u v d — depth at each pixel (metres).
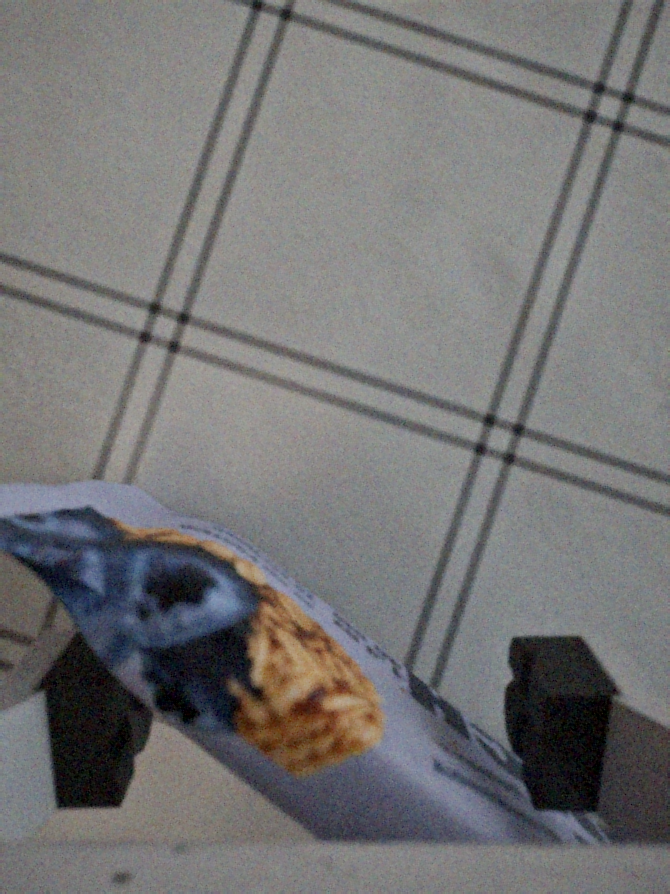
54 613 0.129
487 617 0.129
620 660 0.092
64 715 0.084
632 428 0.130
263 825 0.128
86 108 0.130
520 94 0.131
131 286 0.130
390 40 0.131
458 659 0.129
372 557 0.129
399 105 0.130
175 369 0.129
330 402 0.130
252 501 0.129
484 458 0.130
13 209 0.130
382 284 0.130
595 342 0.130
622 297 0.130
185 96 0.130
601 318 0.130
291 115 0.130
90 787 0.087
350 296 0.130
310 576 0.129
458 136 0.131
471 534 0.129
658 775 0.079
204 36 0.130
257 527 0.129
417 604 0.129
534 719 0.089
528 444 0.130
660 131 0.131
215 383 0.129
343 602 0.129
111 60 0.130
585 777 0.087
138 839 0.128
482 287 0.130
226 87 0.130
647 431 0.130
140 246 0.130
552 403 0.130
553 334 0.130
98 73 0.130
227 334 0.130
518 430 0.130
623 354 0.130
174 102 0.130
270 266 0.130
